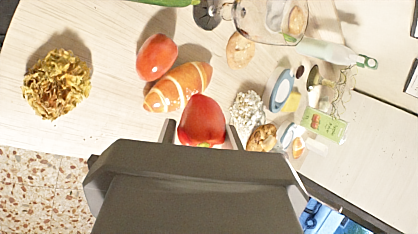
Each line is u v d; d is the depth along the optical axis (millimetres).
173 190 83
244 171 97
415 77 574
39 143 238
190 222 71
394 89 807
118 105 307
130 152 96
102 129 302
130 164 89
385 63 665
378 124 976
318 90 882
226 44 411
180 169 92
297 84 702
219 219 74
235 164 101
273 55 537
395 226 784
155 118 364
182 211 75
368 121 1015
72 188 1195
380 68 725
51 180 1073
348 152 1055
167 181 87
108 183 88
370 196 920
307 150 1114
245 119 467
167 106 323
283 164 106
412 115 854
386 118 951
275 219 76
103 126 302
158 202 76
